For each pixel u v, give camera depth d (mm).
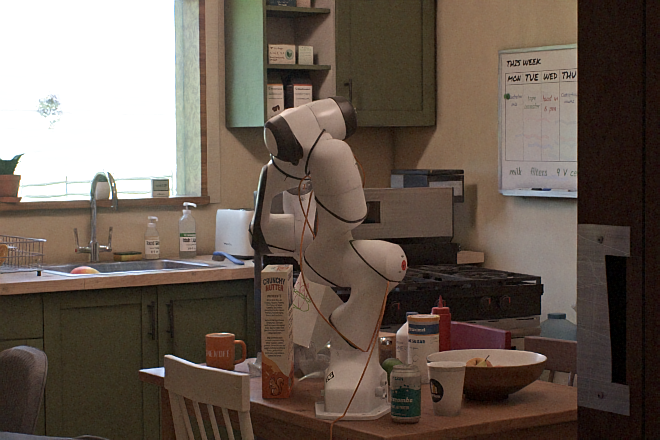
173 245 5884
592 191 1097
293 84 5884
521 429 3325
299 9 5835
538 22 5679
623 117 1068
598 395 1096
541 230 5707
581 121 1104
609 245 1083
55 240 5597
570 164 5542
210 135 5952
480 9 5962
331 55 5927
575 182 5523
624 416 1078
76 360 5005
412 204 5316
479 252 5969
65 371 4984
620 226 1073
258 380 3775
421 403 3422
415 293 4638
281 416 3368
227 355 3912
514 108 5794
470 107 6037
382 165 6454
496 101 5900
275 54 5807
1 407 3776
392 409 3181
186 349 5244
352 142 6358
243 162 6053
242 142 6047
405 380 3160
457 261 5890
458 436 3147
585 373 1110
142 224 5802
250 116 5829
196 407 3492
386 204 5275
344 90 5934
